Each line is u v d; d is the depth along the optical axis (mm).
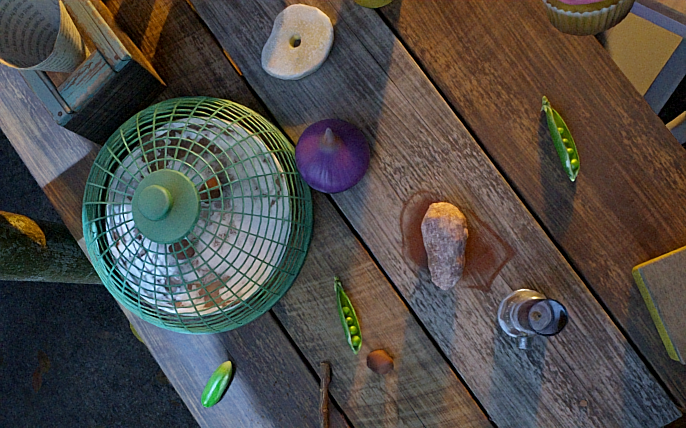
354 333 677
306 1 679
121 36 719
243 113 650
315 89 682
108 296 1704
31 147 776
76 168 762
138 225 629
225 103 654
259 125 646
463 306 656
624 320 619
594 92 613
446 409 667
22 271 766
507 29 630
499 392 652
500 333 649
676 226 602
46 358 1763
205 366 734
